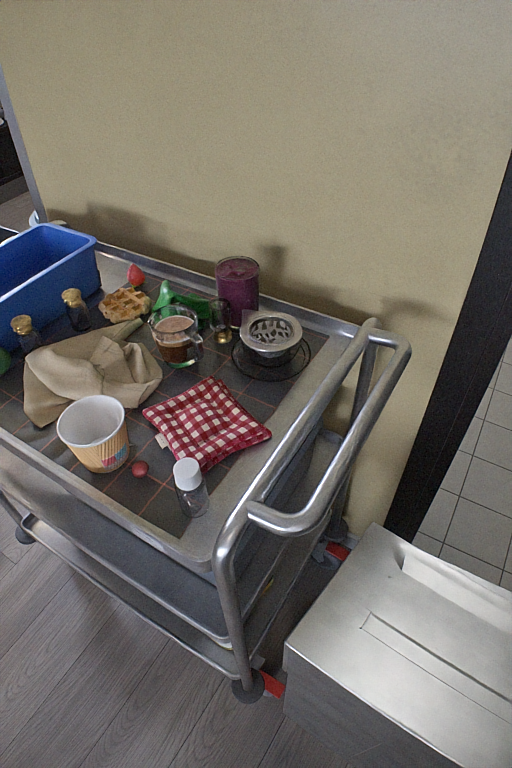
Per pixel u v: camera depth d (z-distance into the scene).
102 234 1.127
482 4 0.480
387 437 1.053
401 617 0.673
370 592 0.707
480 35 0.503
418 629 0.659
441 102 0.577
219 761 1.051
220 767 1.042
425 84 0.573
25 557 1.438
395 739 0.590
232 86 0.712
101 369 0.742
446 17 0.509
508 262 0.655
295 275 0.895
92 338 0.830
